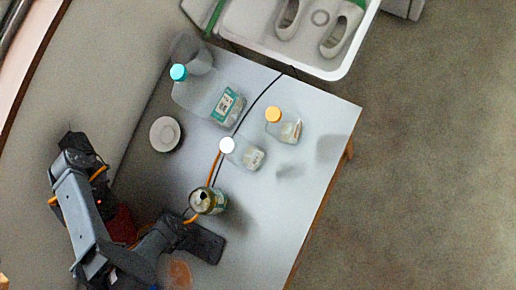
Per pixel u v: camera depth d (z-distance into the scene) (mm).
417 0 1654
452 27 1889
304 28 1342
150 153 968
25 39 560
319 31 1339
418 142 1774
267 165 959
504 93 1817
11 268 622
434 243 1679
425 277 1647
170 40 997
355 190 1733
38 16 569
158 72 1001
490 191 1722
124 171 958
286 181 951
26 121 593
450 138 1775
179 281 898
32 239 682
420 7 1706
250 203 940
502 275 1640
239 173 956
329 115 983
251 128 979
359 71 1846
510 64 1847
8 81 543
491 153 1758
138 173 957
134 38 844
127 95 902
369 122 1795
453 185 1731
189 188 948
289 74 1272
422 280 1645
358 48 1082
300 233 924
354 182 1740
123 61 837
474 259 1659
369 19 1081
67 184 568
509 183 1728
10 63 551
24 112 581
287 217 932
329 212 1714
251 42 1072
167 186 950
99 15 698
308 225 928
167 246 736
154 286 879
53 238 759
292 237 922
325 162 959
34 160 642
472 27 1889
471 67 1845
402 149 1768
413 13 1777
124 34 803
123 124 927
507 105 1804
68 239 821
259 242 920
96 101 791
